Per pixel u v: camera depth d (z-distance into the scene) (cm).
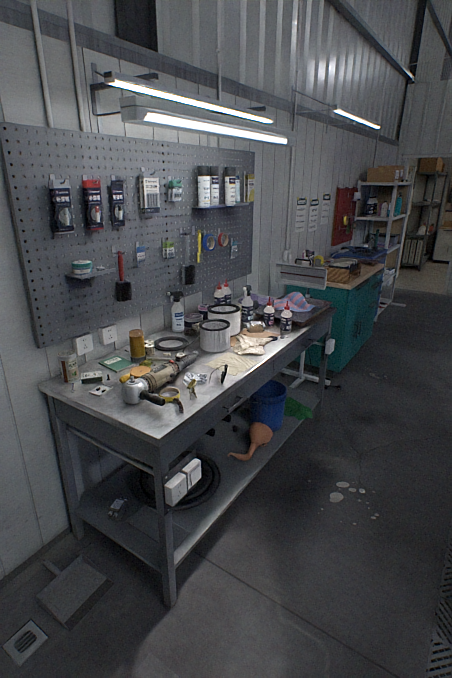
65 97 155.1
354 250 465.5
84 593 175.0
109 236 181.0
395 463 256.7
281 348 205.3
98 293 182.6
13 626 162.4
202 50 223.8
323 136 367.6
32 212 148.9
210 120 160.7
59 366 166.8
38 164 147.0
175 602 170.8
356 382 359.9
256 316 250.2
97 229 169.5
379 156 534.4
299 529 207.9
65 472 185.0
